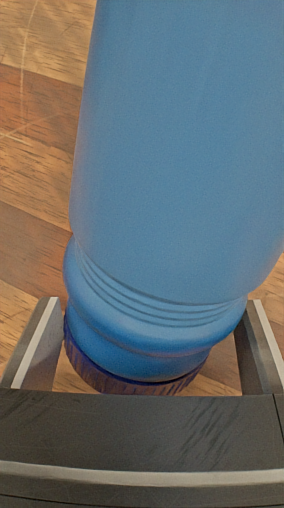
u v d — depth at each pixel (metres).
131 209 0.090
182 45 0.062
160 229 0.089
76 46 0.225
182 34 0.061
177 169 0.078
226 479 0.077
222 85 0.064
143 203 0.087
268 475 0.076
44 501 0.073
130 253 0.098
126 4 0.065
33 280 0.213
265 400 0.093
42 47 0.227
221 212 0.083
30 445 0.083
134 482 0.077
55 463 0.079
